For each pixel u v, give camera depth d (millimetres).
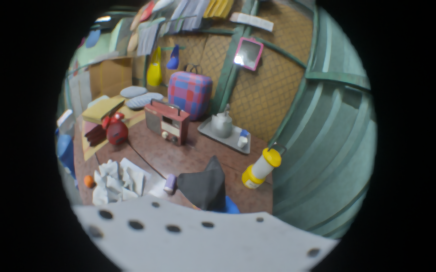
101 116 193
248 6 245
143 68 820
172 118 364
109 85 551
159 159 342
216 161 202
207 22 459
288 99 570
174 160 366
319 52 207
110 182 128
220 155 468
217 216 51
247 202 300
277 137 696
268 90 608
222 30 445
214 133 574
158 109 376
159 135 444
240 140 531
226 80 646
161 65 788
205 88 506
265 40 416
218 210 253
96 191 88
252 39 400
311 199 182
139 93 663
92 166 134
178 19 334
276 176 502
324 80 210
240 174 405
